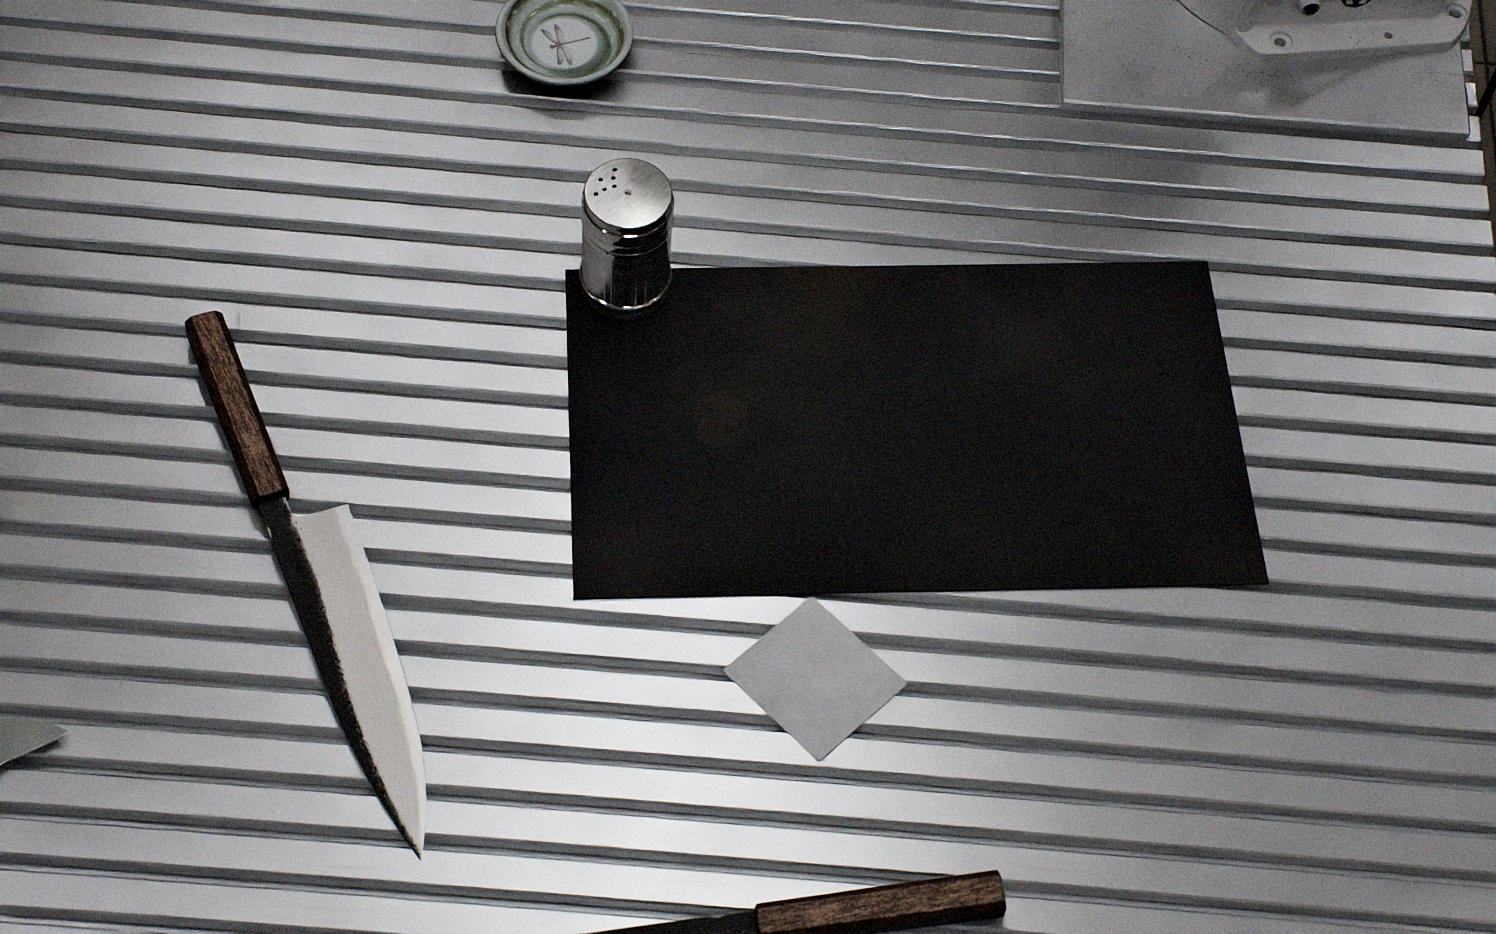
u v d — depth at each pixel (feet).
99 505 5.204
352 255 5.576
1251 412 5.485
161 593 5.103
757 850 4.877
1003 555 5.251
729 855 4.868
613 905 4.830
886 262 5.648
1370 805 5.002
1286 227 5.762
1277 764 5.063
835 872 4.889
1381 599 5.299
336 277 5.542
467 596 5.138
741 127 5.831
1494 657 5.195
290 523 5.166
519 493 5.274
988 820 4.938
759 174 5.761
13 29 5.861
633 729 4.999
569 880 4.823
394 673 5.025
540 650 5.081
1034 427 5.425
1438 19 6.033
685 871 4.846
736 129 5.827
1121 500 5.339
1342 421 5.488
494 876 4.819
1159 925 4.842
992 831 4.931
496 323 5.549
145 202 5.621
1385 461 5.437
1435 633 5.218
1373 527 5.346
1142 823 4.953
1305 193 5.817
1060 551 5.263
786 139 5.820
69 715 4.979
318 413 5.352
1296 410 5.495
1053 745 5.056
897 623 5.159
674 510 5.265
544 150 5.763
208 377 5.302
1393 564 5.300
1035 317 5.580
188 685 4.998
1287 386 5.563
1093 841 4.938
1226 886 4.893
